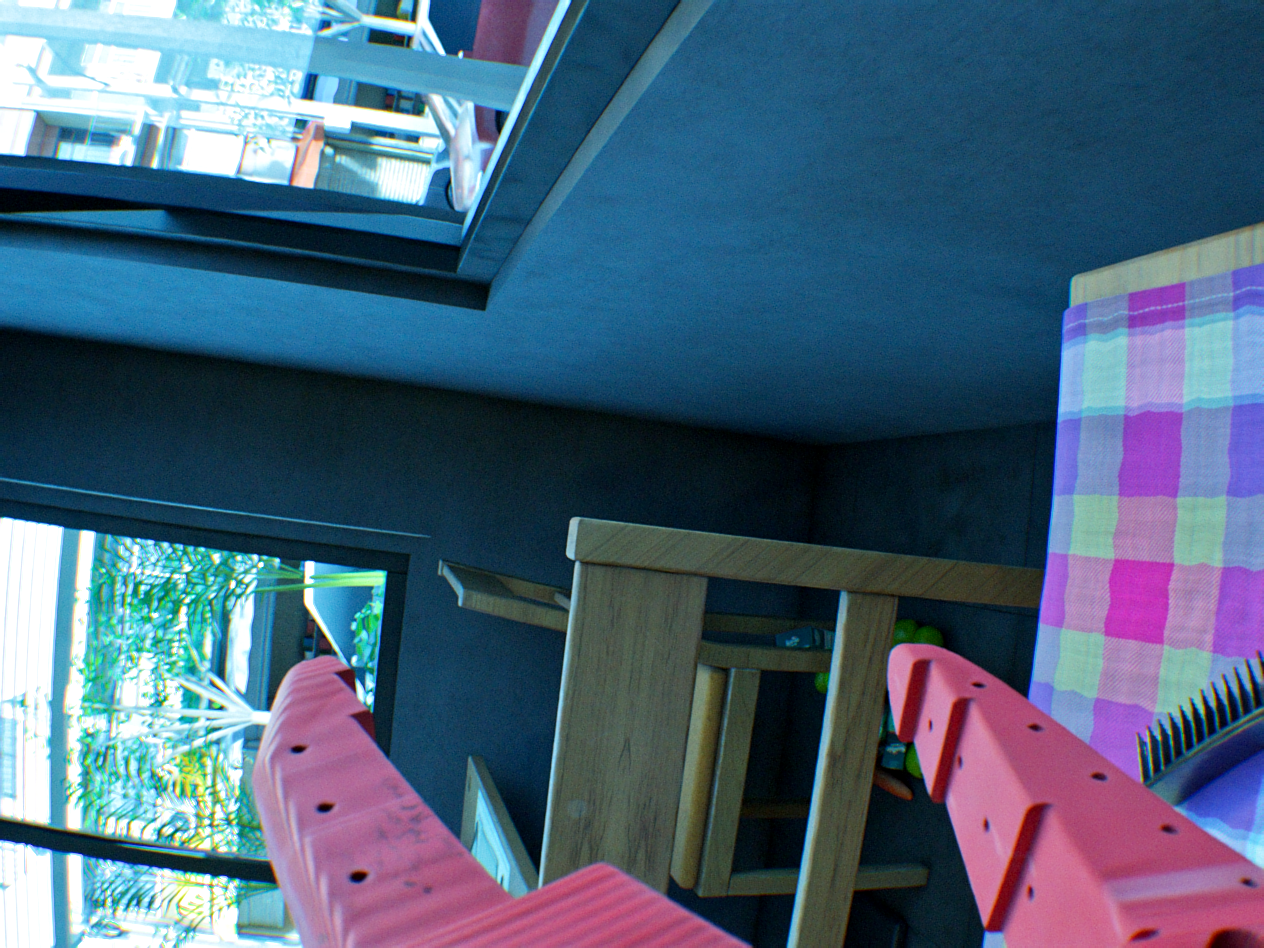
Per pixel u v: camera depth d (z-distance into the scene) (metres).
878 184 0.610
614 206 0.726
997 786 0.088
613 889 0.054
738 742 1.487
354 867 0.070
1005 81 0.440
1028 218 0.623
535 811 2.070
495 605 1.384
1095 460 0.355
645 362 1.414
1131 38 0.371
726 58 0.466
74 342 1.824
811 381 1.403
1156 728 0.307
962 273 0.775
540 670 2.084
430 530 2.028
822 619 2.141
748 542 0.730
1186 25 0.348
